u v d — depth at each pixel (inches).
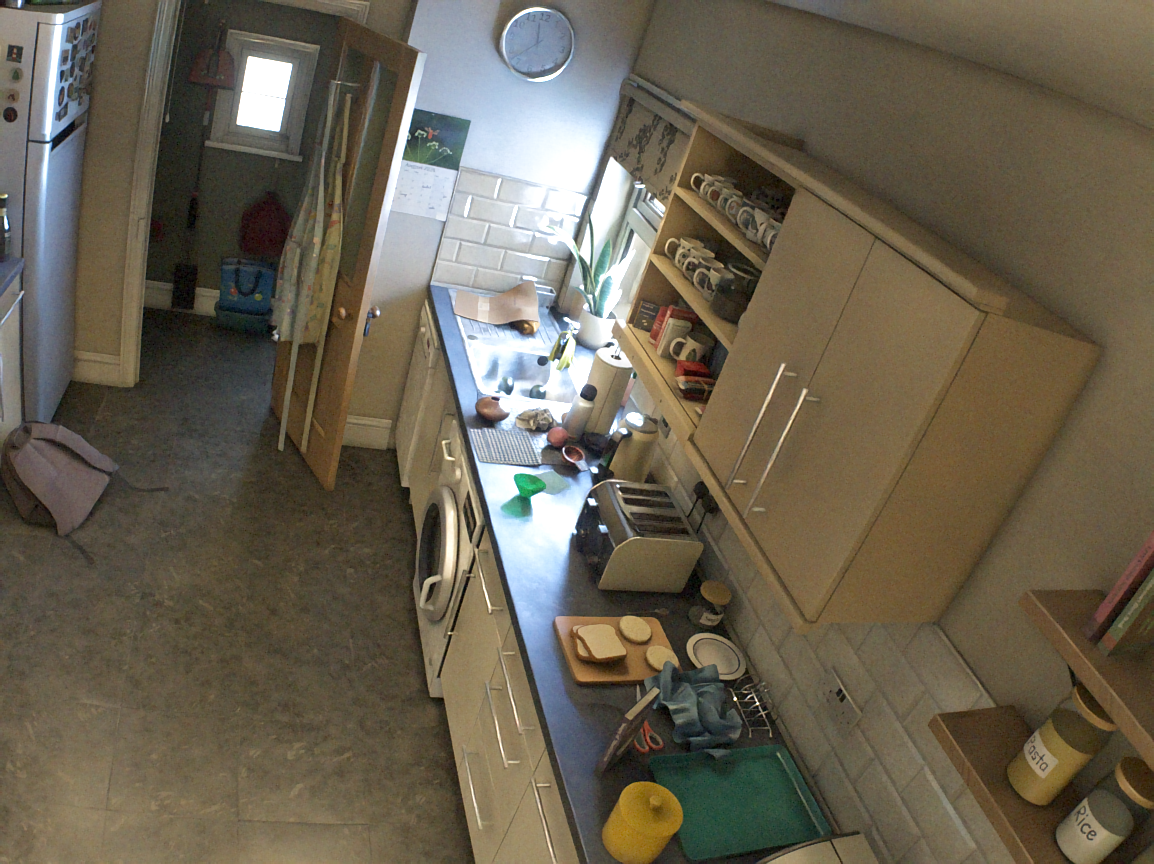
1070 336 49.92
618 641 80.60
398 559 138.78
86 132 128.58
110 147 131.23
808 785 73.44
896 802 62.85
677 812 61.47
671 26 123.92
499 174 141.48
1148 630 42.04
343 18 128.40
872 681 68.48
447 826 98.12
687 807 67.74
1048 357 49.98
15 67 98.87
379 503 150.06
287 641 115.94
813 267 62.53
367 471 157.19
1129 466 48.39
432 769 105.01
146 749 92.78
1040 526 54.80
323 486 148.29
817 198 62.85
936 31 53.19
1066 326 52.54
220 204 177.05
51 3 102.50
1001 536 58.09
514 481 103.36
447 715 106.09
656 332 91.37
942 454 52.12
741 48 102.85
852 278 58.00
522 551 92.01
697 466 74.68
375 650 119.97
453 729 102.70
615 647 79.73
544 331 146.20
